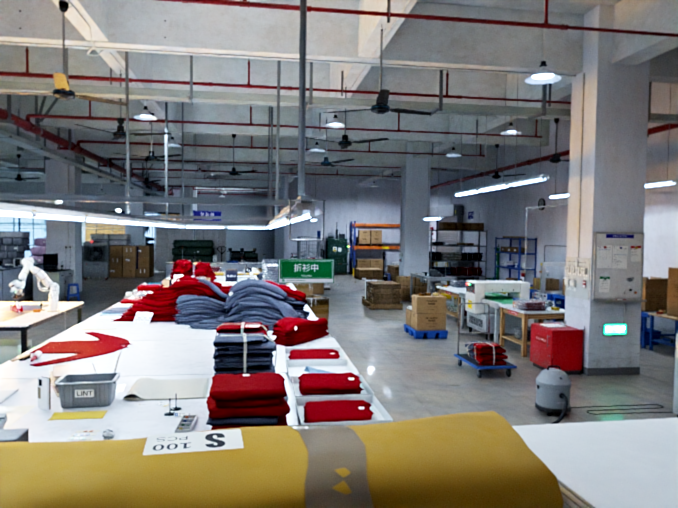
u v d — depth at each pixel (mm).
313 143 14198
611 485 494
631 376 7461
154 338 4922
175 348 4514
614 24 7292
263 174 22151
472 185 18871
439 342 9637
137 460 393
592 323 7449
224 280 10913
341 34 7147
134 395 3165
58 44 6814
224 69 9702
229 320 5396
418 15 5445
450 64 7396
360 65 7568
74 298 15113
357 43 7181
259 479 388
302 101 3401
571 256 7873
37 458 401
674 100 9770
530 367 7893
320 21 7102
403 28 7260
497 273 16665
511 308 8895
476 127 11779
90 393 2964
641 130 7436
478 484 414
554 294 12195
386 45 7237
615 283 7432
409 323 10384
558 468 528
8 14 6573
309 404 2941
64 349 4375
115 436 2567
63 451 415
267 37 7014
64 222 15288
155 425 2720
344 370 3849
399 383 6950
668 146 9070
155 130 12661
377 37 6481
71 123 12310
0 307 7105
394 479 400
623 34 7111
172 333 5175
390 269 20201
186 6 6858
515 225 15720
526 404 6155
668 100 9912
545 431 628
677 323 9452
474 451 434
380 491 394
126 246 22031
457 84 10317
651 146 10330
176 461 394
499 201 16766
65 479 368
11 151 15066
